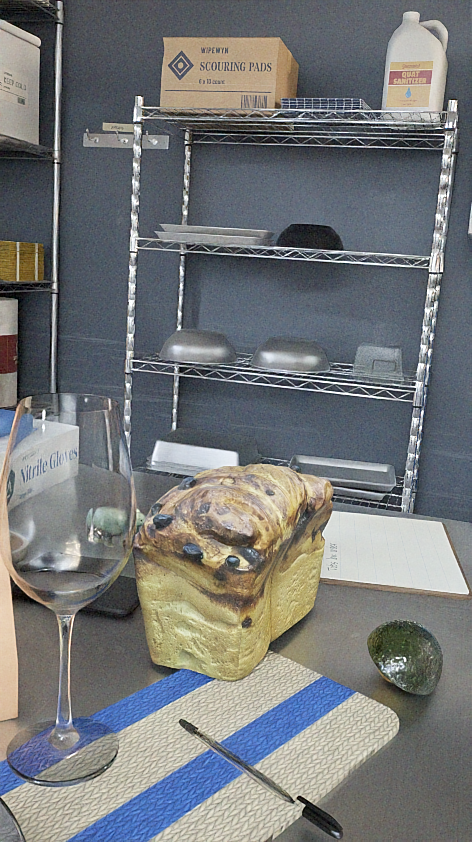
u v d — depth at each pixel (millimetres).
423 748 524
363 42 2378
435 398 2512
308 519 647
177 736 512
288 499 609
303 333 2598
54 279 2773
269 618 624
